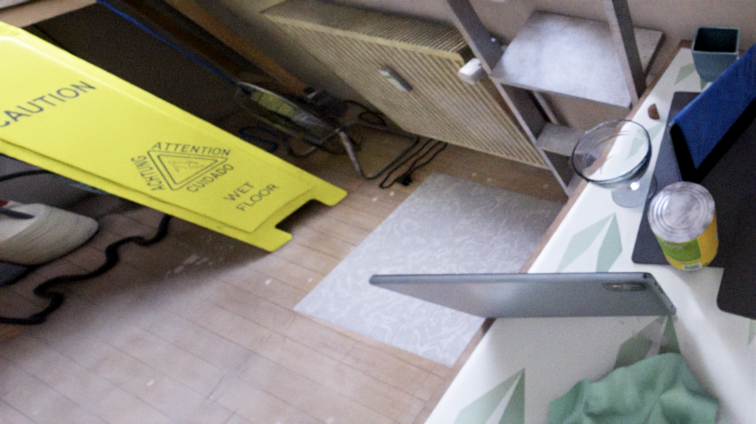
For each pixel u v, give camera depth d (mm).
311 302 1136
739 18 710
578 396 337
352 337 1068
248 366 1018
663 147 554
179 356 1036
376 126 1646
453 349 1045
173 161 1037
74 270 1210
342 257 1238
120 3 1389
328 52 1109
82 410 951
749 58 460
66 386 987
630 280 268
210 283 1179
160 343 1059
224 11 1389
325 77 1617
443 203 1385
